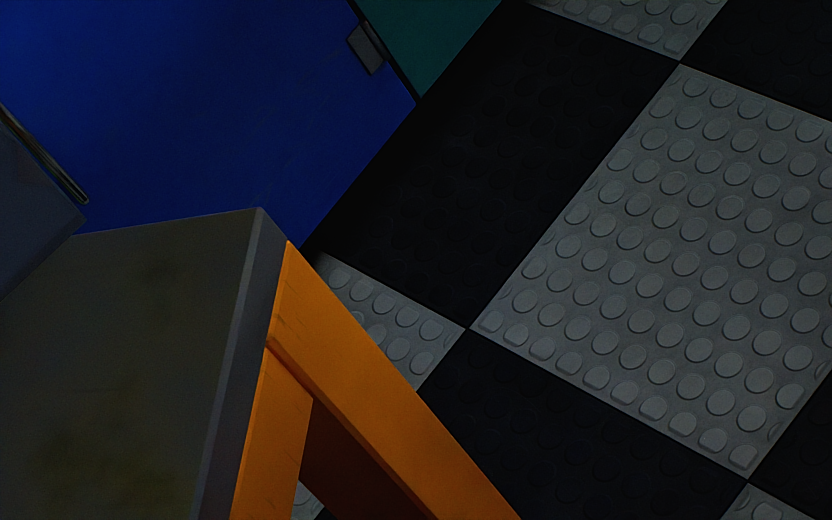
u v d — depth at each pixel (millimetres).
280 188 1628
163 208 1555
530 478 1558
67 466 498
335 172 1662
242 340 496
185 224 519
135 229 527
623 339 1579
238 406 492
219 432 483
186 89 1516
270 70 1564
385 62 1643
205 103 1535
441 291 1691
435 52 1676
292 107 1597
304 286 526
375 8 1608
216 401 485
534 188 1697
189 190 1564
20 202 131
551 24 1780
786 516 1436
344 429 546
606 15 1754
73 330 520
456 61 1801
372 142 1675
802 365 1490
